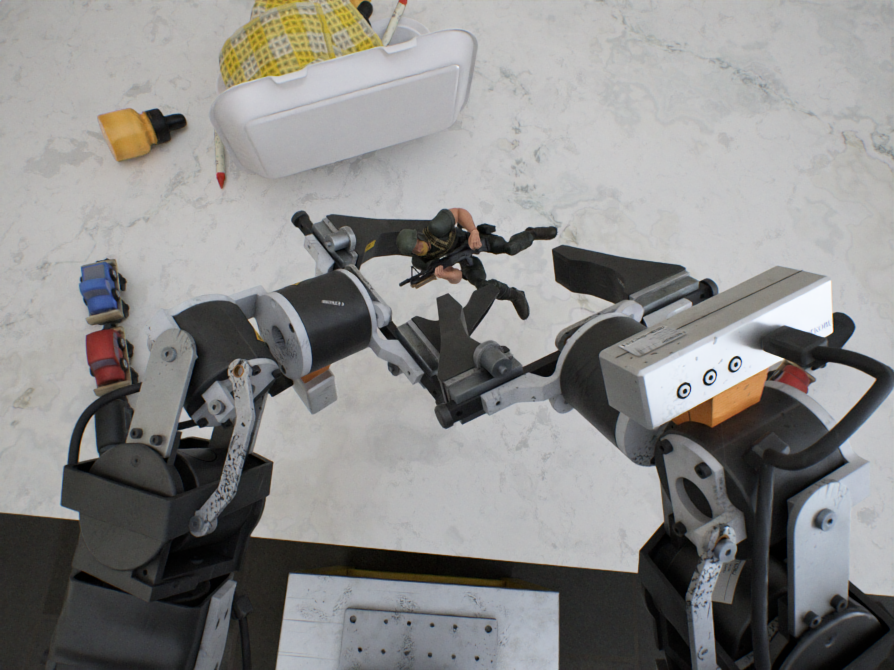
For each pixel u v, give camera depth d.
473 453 0.586
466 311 0.424
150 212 0.671
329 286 0.381
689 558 0.287
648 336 0.227
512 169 0.694
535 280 0.648
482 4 0.777
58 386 0.604
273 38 0.598
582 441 0.591
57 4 0.770
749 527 0.225
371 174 0.690
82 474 0.314
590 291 0.400
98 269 0.602
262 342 0.354
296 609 0.810
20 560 1.267
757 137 0.712
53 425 0.591
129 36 0.754
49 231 0.662
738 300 0.232
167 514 0.299
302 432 0.591
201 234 0.663
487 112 0.720
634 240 0.665
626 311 0.320
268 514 0.566
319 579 0.823
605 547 0.559
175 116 0.688
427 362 0.390
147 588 0.305
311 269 0.650
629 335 0.294
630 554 0.557
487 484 0.576
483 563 1.274
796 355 0.211
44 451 0.583
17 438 0.587
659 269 0.364
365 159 0.697
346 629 0.794
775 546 0.300
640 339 0.226
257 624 1.231
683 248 0.662
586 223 0.671
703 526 0.224
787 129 0.716
